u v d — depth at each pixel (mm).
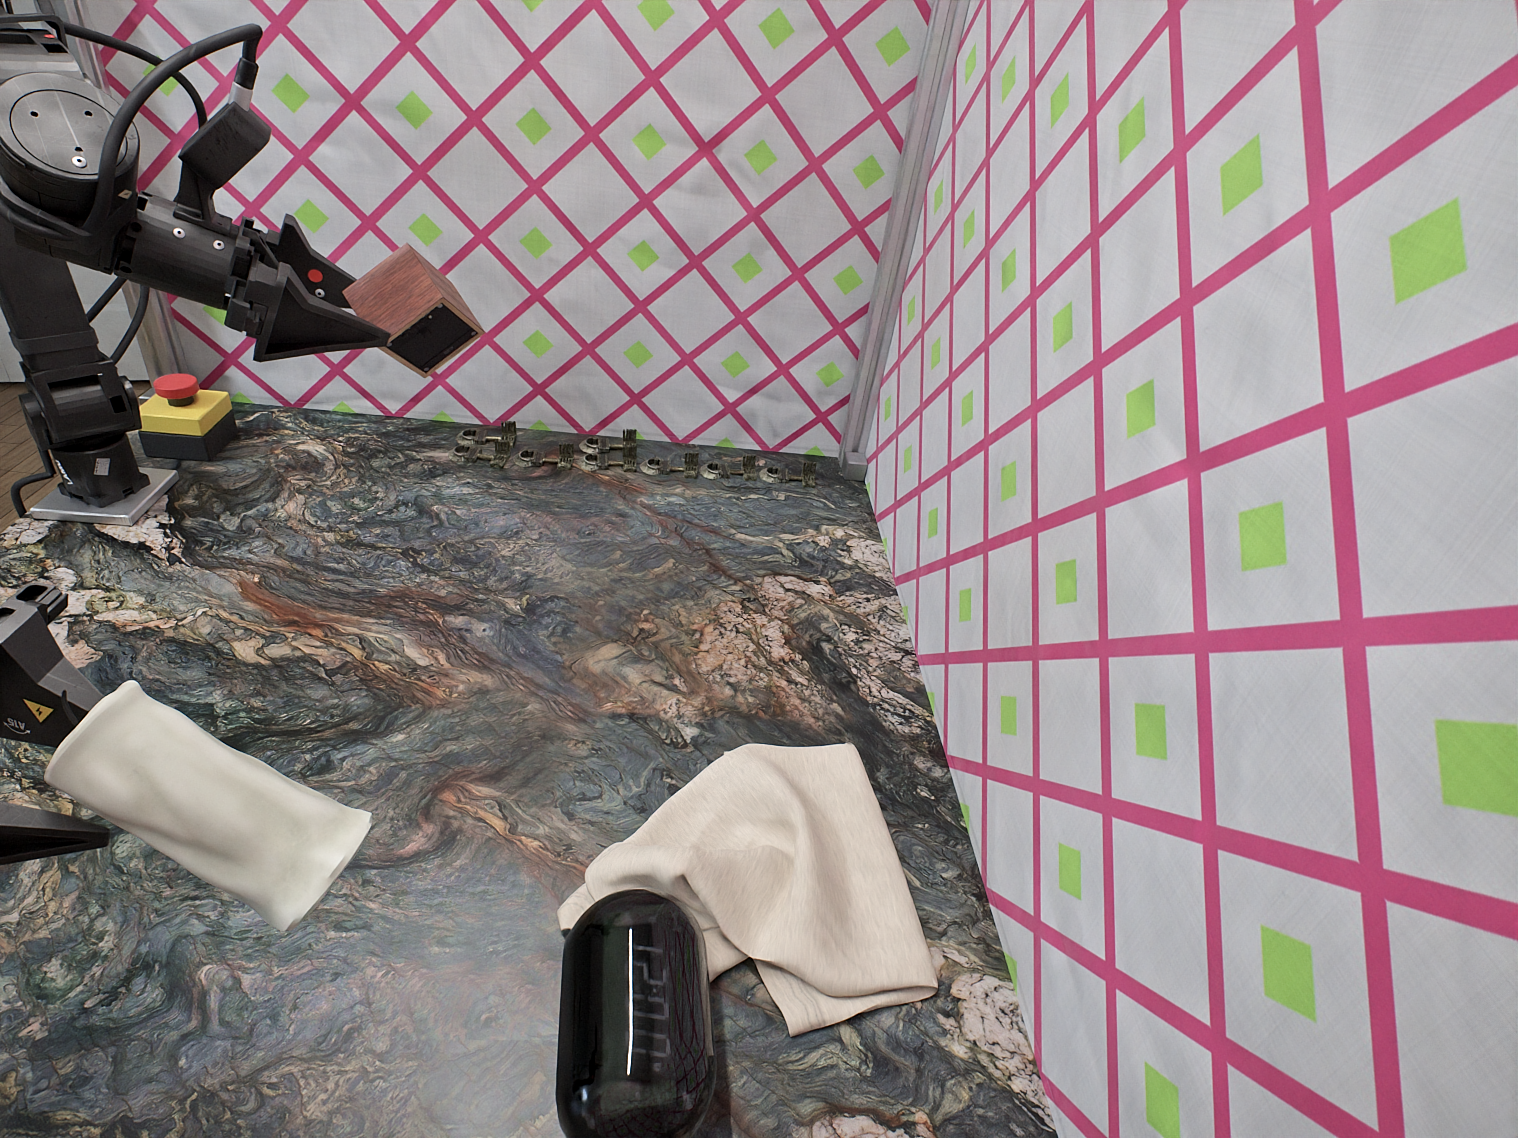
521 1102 458
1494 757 250
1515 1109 237
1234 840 357
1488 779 252
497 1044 480
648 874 535
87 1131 422
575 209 922
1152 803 416
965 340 742
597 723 686
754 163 905
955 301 777
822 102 875
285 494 886
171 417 883
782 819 603
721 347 1024
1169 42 455
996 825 596
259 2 798
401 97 850
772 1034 505
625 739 676
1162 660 417
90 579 743
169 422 886
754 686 745
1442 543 273
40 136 431
